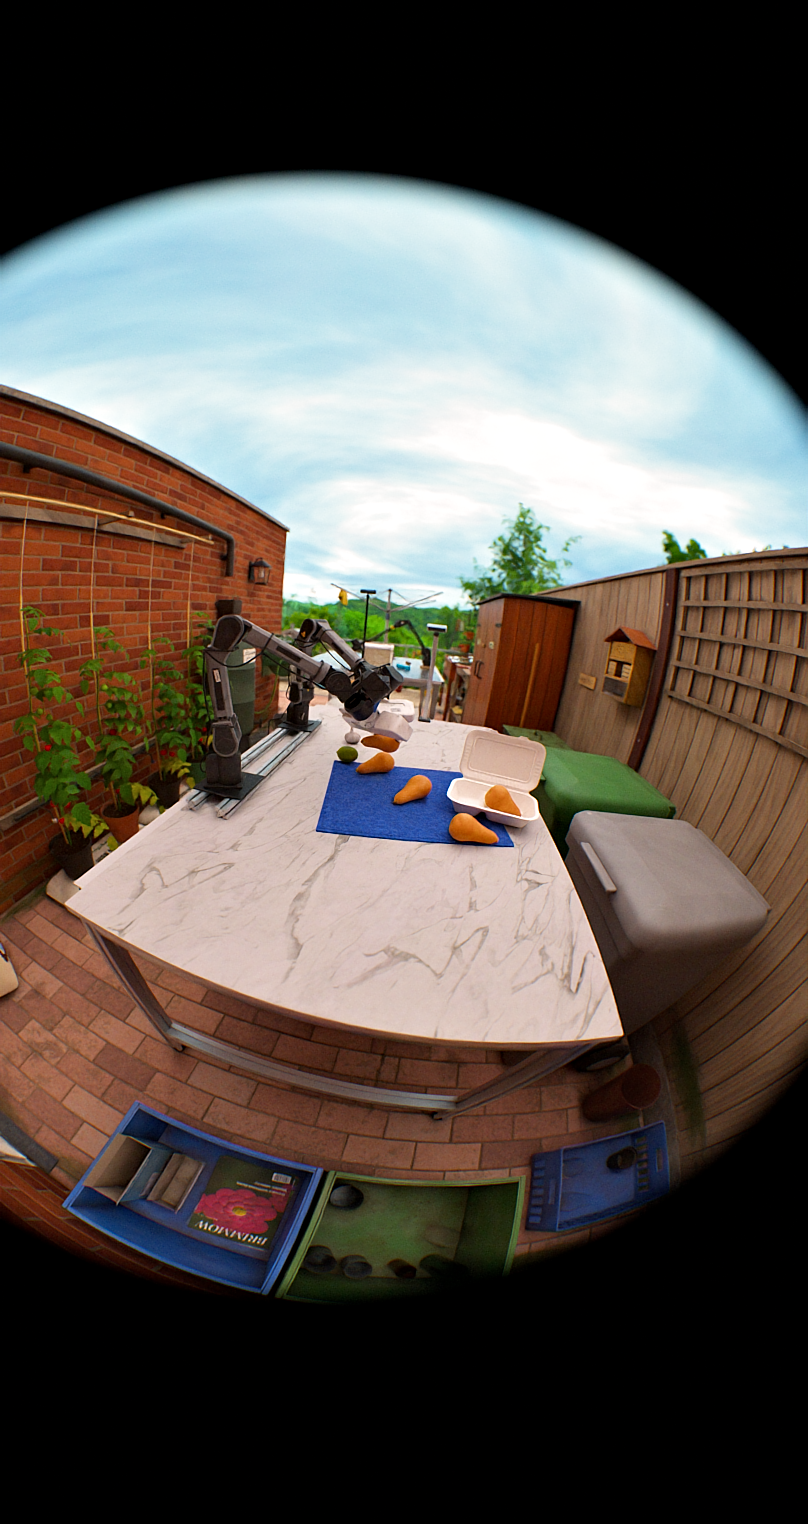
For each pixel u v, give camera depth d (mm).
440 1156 410
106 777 1428
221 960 420
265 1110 588
